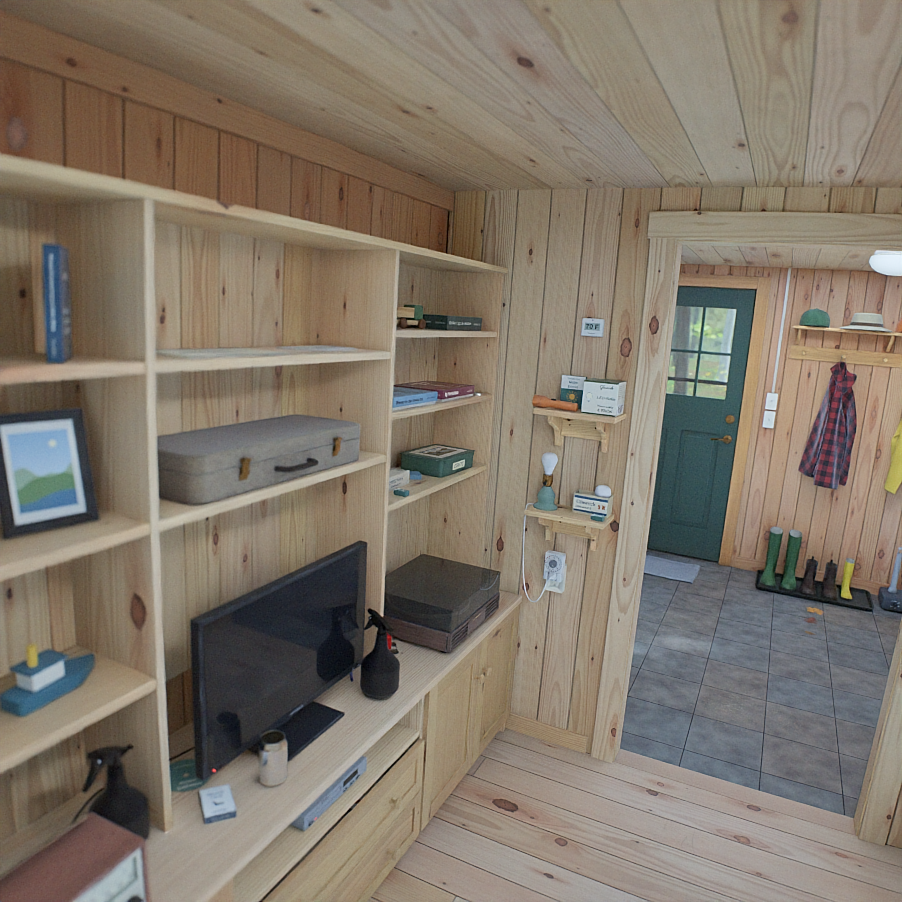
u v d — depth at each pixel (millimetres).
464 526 2801
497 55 1228
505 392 2677
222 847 1360
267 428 1716
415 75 1361
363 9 1064
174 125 1477
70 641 1411
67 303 1144
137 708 1361
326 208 1993
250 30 1167
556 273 2515
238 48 1255
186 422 1621
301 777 1593
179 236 1522
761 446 4848
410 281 2466
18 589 1292
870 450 4535
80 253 1235
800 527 4808
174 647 1683
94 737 1450
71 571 1392
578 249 2465
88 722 1186
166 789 1374
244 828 1417
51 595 1358
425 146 1952
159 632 1306
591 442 2552
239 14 1101
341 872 1724
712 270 4820
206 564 1746
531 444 2664
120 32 1190
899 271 3142
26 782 1353
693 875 2126
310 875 1603
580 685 2718
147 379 1202
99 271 1218
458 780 2407
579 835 2286
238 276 1705
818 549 4774
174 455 1377
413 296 2502
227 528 1798
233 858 1334
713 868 2157
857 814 2363
